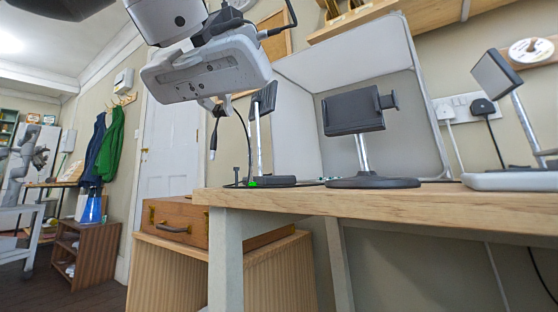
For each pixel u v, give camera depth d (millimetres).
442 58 715
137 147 2002
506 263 550
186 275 1039
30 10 142
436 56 726
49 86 3776
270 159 1066
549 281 505
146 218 899
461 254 602
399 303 663
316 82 831
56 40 2927
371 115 311
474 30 678
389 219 210
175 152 1621
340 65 706
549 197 154
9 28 2677
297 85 844
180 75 320
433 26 721
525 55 569
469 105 645
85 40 2943
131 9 245
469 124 643
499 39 638
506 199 166
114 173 2215
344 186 272
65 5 136
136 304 861
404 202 205
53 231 2474
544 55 547
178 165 1562
